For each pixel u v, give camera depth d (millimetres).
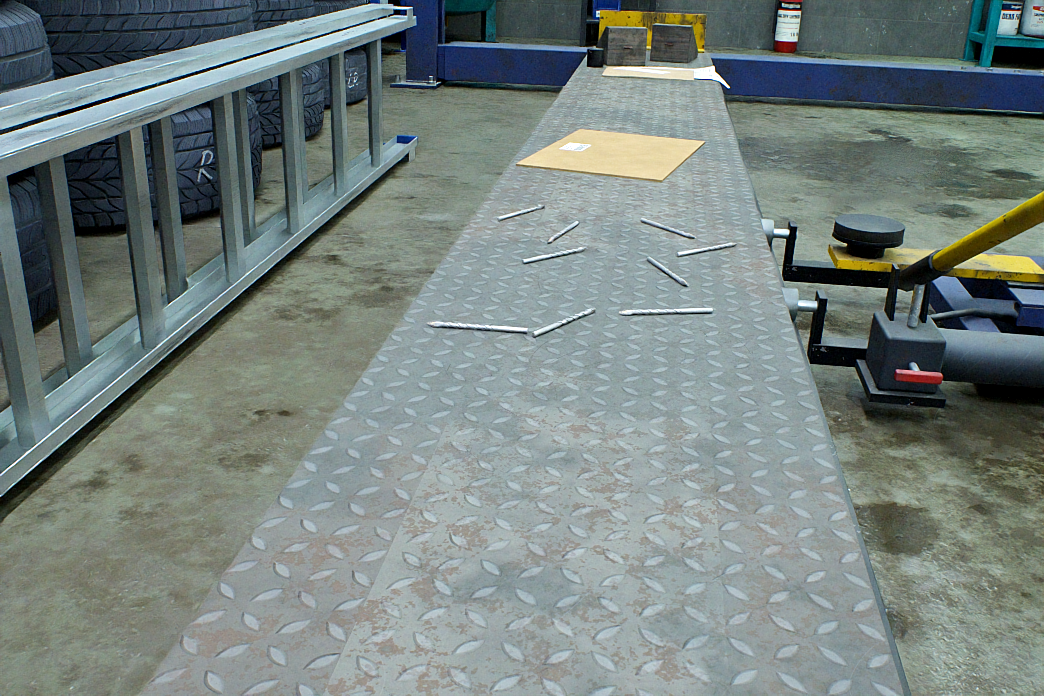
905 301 1838
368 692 617
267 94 2807
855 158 3021
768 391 1042
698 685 631
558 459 895
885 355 1332
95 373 1365
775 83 3902
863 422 1373
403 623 679
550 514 811
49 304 1601
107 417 1320
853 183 2711
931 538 1111
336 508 810
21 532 1068
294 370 1476
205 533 1078
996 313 1572
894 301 1368
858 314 1767
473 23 6026
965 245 1109
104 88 1338
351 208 2318
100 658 890
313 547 758
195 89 1462
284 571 729
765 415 989
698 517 813
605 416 977
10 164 1051
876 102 3880
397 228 2177
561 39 5995
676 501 835
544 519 804
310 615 684
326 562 741
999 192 2672
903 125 3593
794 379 1072
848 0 5701
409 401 995
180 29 2023
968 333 1351
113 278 1826
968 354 1334
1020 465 1272
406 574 730
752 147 3124
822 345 1450
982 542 1106
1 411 1326
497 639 667
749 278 1381
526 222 1608
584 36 5492
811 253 2098
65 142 1147
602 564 749
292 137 1933
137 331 1472
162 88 1460
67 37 1902
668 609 702
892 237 1536
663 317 1232
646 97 2856
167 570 1015
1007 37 5298
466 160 2825
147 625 935
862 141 3280
